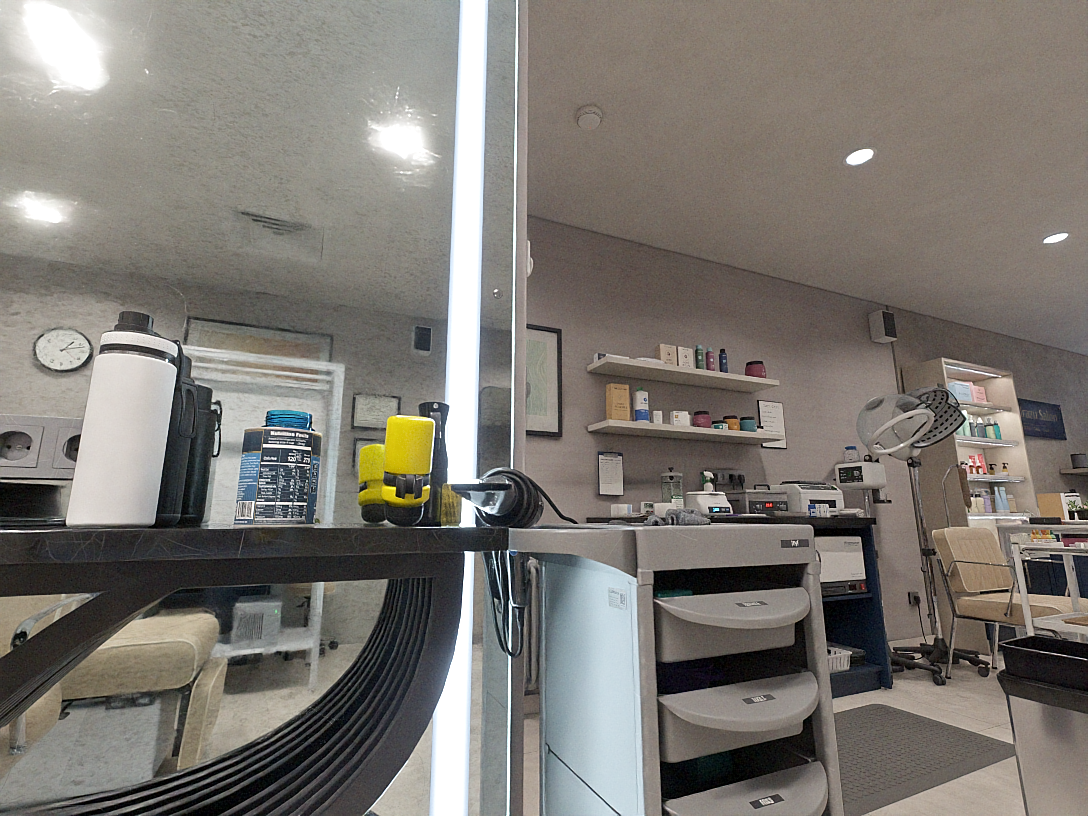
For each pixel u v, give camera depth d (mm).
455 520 798
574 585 853
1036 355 5099
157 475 591
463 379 983
